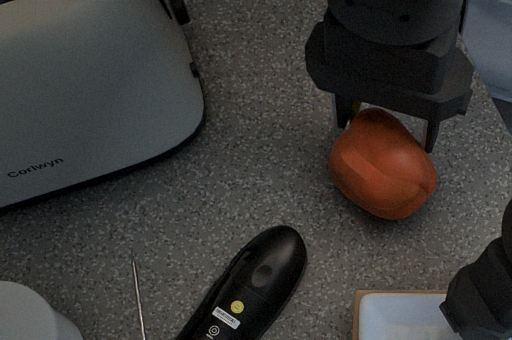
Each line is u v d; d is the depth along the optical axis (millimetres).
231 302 565
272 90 642
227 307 564
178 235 607
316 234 608
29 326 514
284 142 629
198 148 627
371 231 610
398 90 504
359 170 552
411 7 421
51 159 557
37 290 594
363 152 553
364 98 520
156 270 599
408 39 443
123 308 591
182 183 619
